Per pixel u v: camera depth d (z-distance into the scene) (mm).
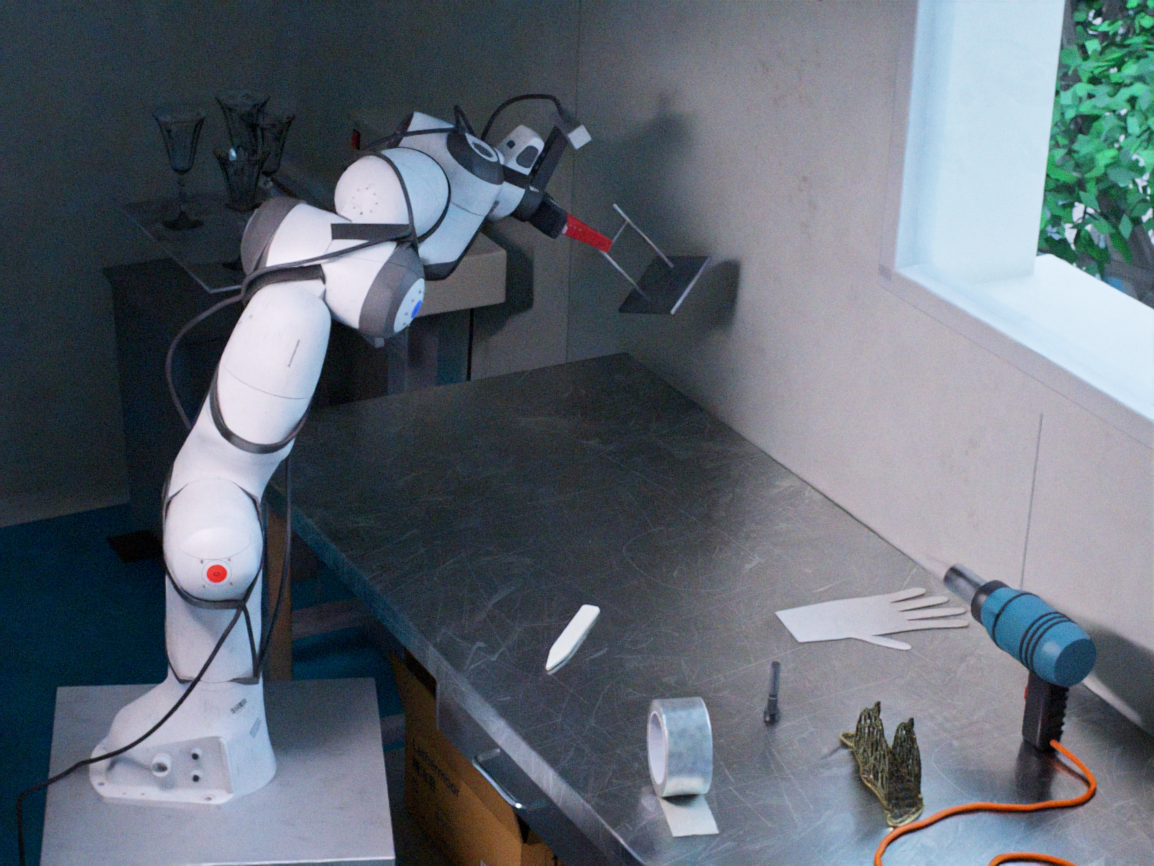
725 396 3745
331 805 3101
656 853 2744
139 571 4845
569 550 3362
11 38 4660
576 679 3066
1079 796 2876
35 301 4882
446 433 3669
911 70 3201
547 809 3008
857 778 2893
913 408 3333
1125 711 3055
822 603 3253
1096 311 3428
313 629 4414
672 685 3062
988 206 3456
